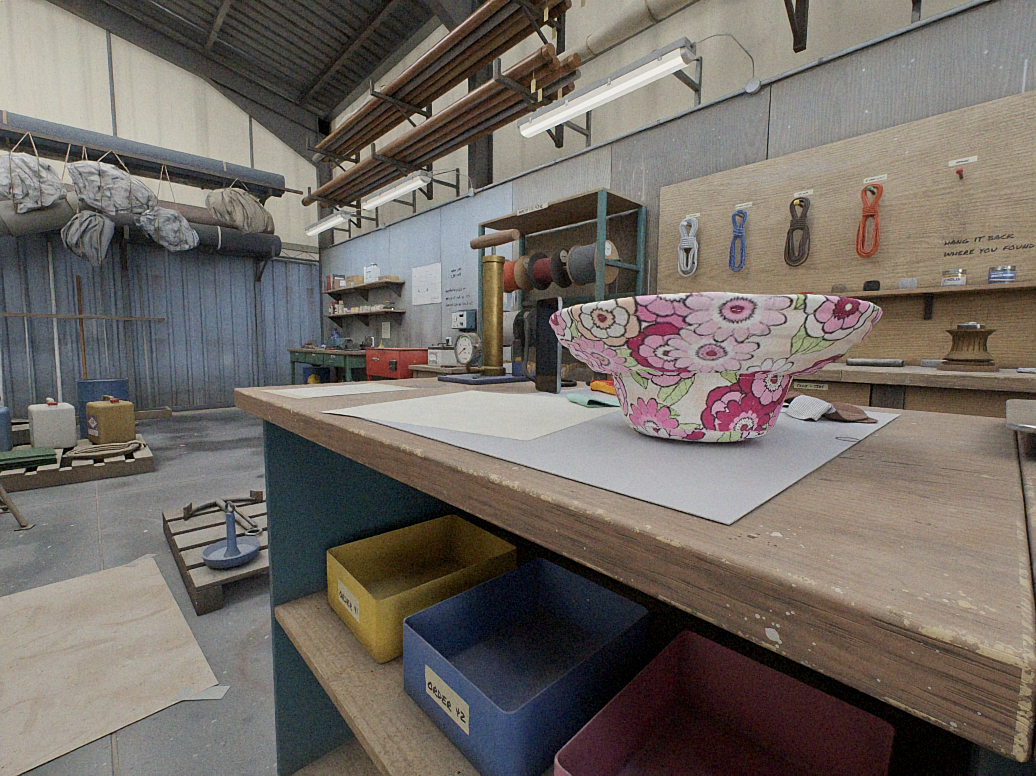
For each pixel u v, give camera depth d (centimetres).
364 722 62.7
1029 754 13.6
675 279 293.6
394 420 51.0
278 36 578.5
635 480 29.7
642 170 308.7
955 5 212.4
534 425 48.7
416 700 65.4
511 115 381.7
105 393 449.5
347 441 48.4
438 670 60.5
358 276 601.0
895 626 15.6
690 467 32.9
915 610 15.7
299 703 94.4
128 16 560.3
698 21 299.4
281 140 690.4
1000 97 188.3
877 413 59.9
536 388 84.5
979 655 14.1
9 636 151.7
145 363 581.1
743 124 260.8
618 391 42.9
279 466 88.5
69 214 455.5
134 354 597.8
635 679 56.2
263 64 635.7
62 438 361.7
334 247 688.4
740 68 281.4
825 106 232.1
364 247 616.1
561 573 84.0
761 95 253.2
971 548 20.5
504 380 101.3
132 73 581.5
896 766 56.8
